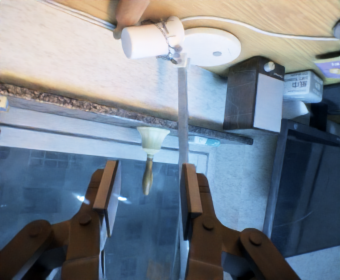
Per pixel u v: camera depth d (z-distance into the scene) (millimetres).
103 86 487
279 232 551
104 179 124
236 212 724
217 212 783
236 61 547
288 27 393
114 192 126
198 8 372
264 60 502
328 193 668
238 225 714
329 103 731
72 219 102
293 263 881
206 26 419
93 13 421
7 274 83
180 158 467
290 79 566
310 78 536
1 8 391
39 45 422
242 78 527
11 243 92
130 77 520
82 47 463
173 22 386
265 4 345
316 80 553
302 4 336
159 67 561
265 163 789
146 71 542
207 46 447
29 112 510
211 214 114
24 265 86
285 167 542
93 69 475
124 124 571
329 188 669
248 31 419
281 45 453
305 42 432
